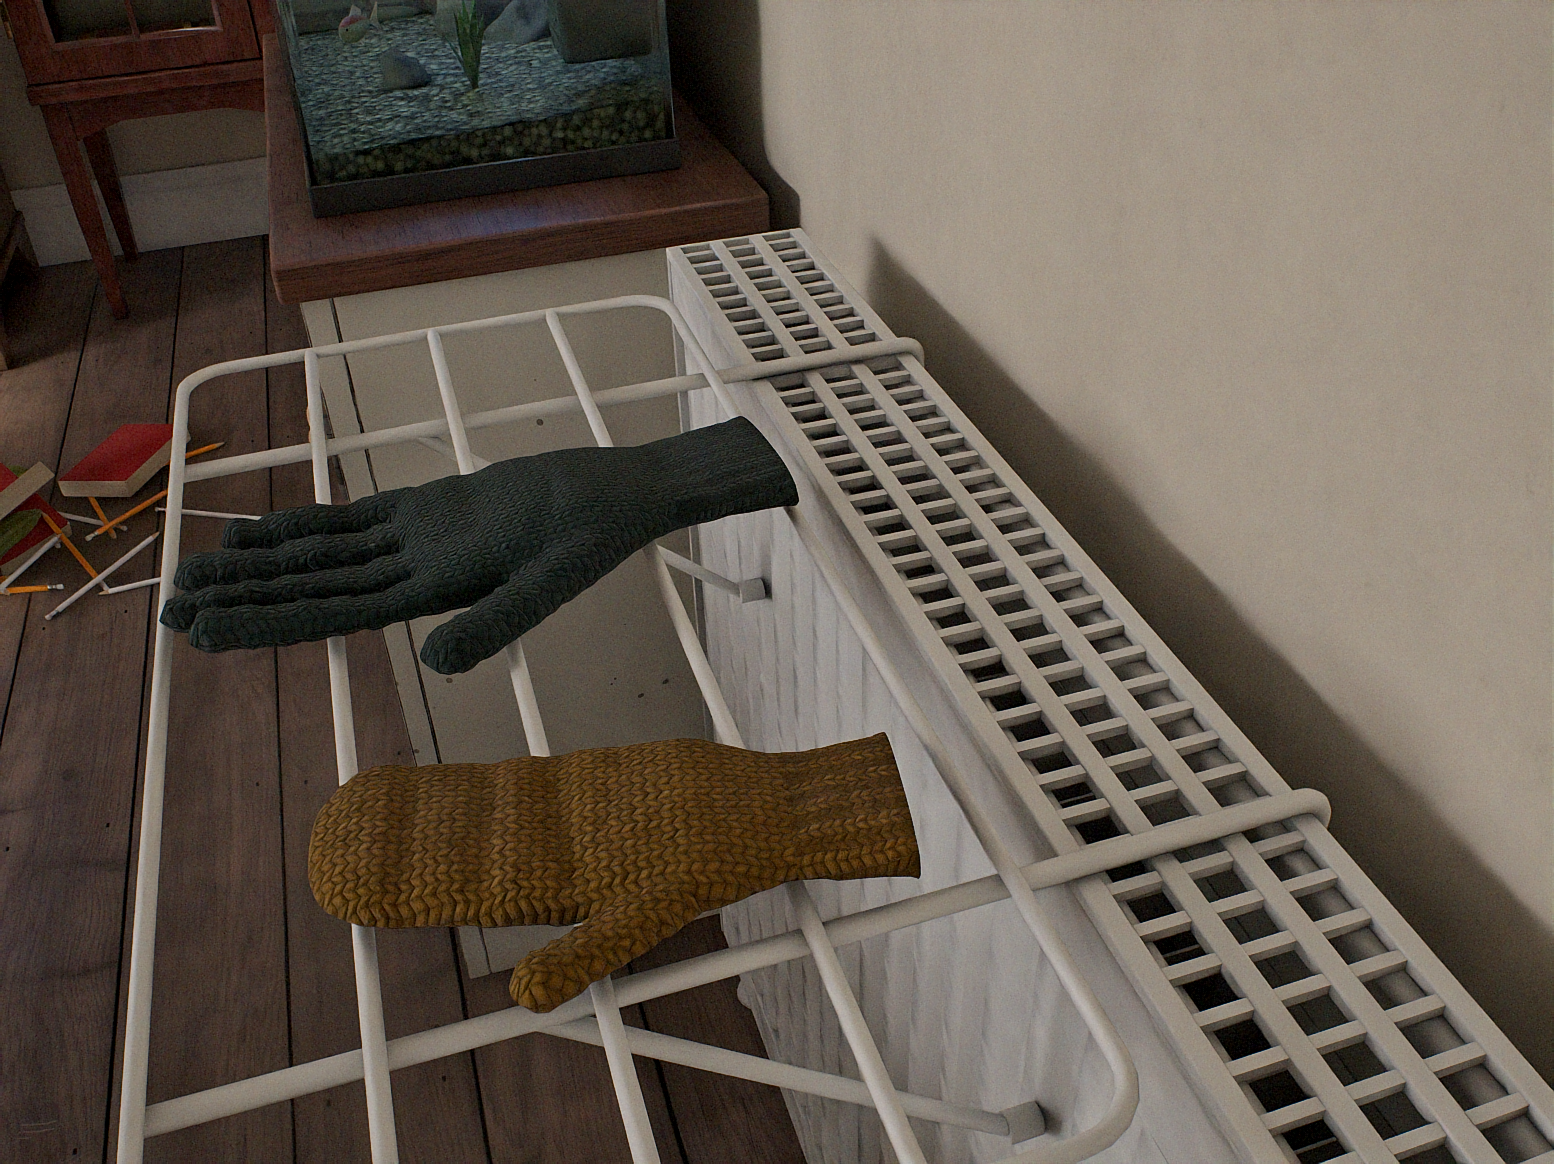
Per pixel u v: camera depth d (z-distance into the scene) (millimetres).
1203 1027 366
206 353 2382
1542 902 399
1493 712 403
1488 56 355
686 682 1175
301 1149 1160
